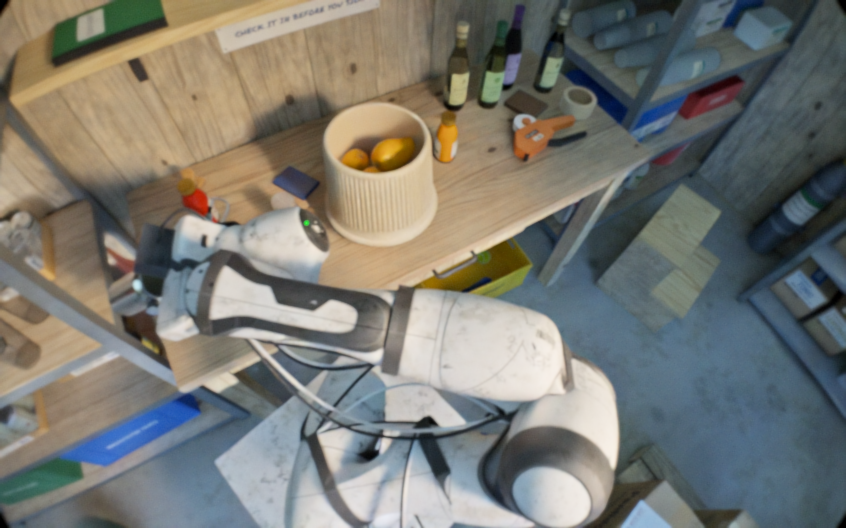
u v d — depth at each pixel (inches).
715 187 90.96
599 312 74.60
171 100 37.96
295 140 46.53
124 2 27.56
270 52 39.71
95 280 35.17
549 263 71.73
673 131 69.88
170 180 43.11
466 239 40.72
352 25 42.02
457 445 19.30
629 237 83.18
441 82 52.56
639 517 42.81
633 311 73.63
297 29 39.21
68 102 32.47
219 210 41.35
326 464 20.64
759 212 83.64
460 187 43.99
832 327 64.94
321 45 42.03
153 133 39.49
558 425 14.80
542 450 13.90
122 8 27.11
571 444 13.90
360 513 19.97
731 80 72.61
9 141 31.46
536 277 77.73
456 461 18.62
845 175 61.01
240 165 44.42
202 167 44.13
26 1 24.22
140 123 37.93
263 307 17.04
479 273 76.91
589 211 57.20
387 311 16.41
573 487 13.29
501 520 17.57
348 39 43.10
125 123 37.05
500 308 16.76
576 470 13.34
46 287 25.13
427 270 39.89
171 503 56.37
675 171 87.71
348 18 41.15
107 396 44.23
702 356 70.93
